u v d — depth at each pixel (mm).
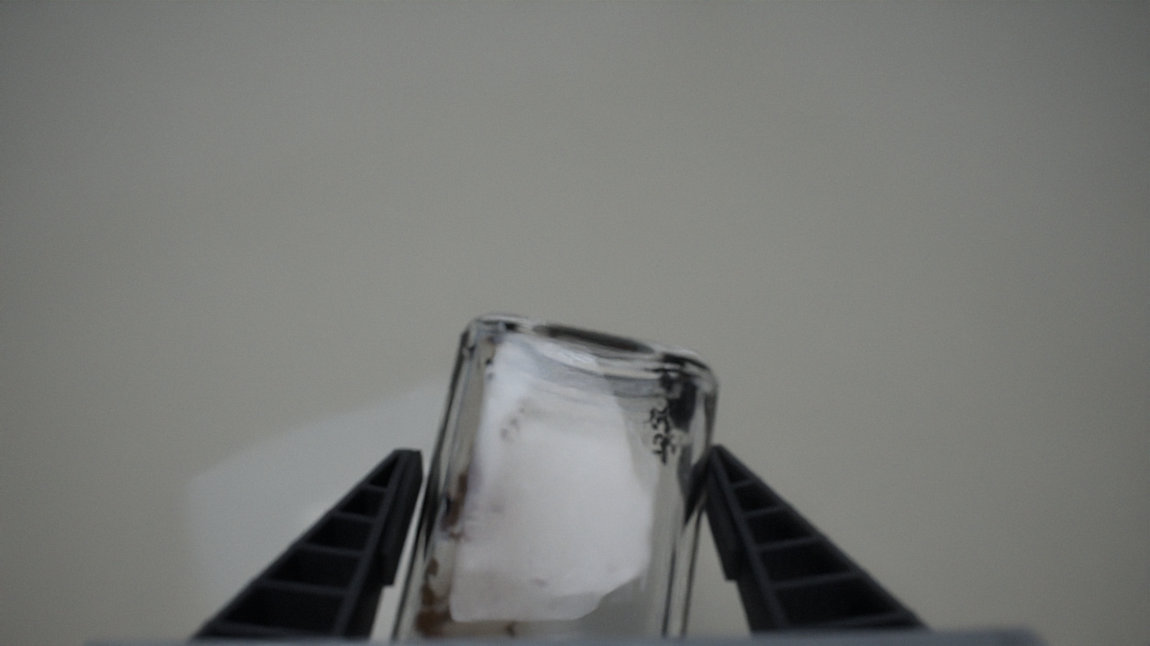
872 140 344
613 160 339
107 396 268
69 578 227
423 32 407
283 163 343
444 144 349
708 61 384
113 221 323
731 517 130
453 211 321
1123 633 210
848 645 66
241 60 395
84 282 301
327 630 113
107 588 225
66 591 225
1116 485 238
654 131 351
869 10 412
